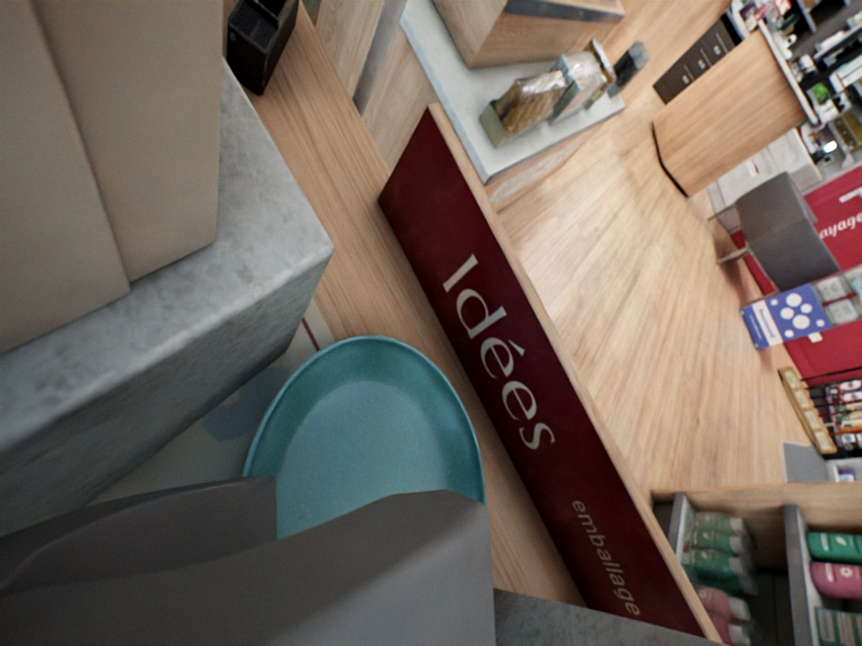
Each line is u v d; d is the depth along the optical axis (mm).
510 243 219
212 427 172
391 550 59
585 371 1762
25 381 76
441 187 229
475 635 76
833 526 1316
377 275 258
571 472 238
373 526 68
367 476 204
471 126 879
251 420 183
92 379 81
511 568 247
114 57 51
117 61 52
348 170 272
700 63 4491
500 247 214
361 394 217
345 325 231
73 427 85
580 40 1398
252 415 184
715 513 1506
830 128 3967
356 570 53
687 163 3686
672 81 4678
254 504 118
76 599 51
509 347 237
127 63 53
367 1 934
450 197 227
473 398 274
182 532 94
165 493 95
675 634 133
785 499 1382
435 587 60
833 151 4024
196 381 123
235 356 135
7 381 75
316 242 125
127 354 86
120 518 81
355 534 64
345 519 71
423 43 868
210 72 63
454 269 247
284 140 247
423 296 277
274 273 113
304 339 212
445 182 226
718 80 3480
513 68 1131
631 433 1833
